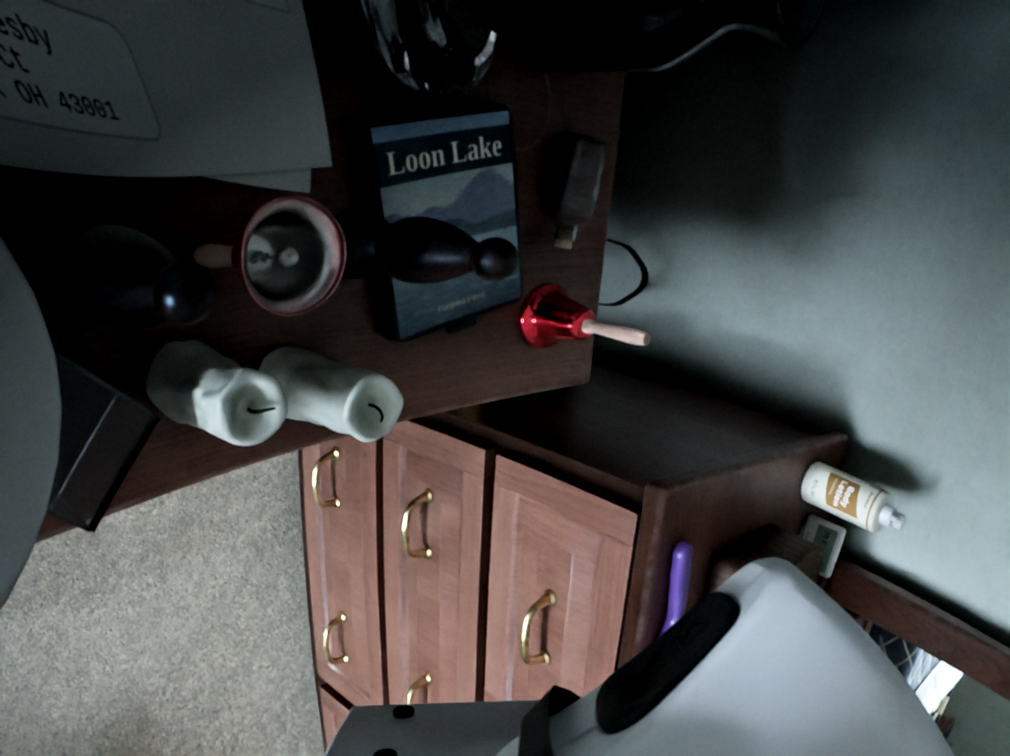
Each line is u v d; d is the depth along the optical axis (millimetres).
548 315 619
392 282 498
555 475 914
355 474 1190
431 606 1192
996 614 1088
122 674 1297
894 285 949
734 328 1162
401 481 1112
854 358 1053
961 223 845
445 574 1137
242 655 1508
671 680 127
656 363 1296
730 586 141
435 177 467
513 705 225
